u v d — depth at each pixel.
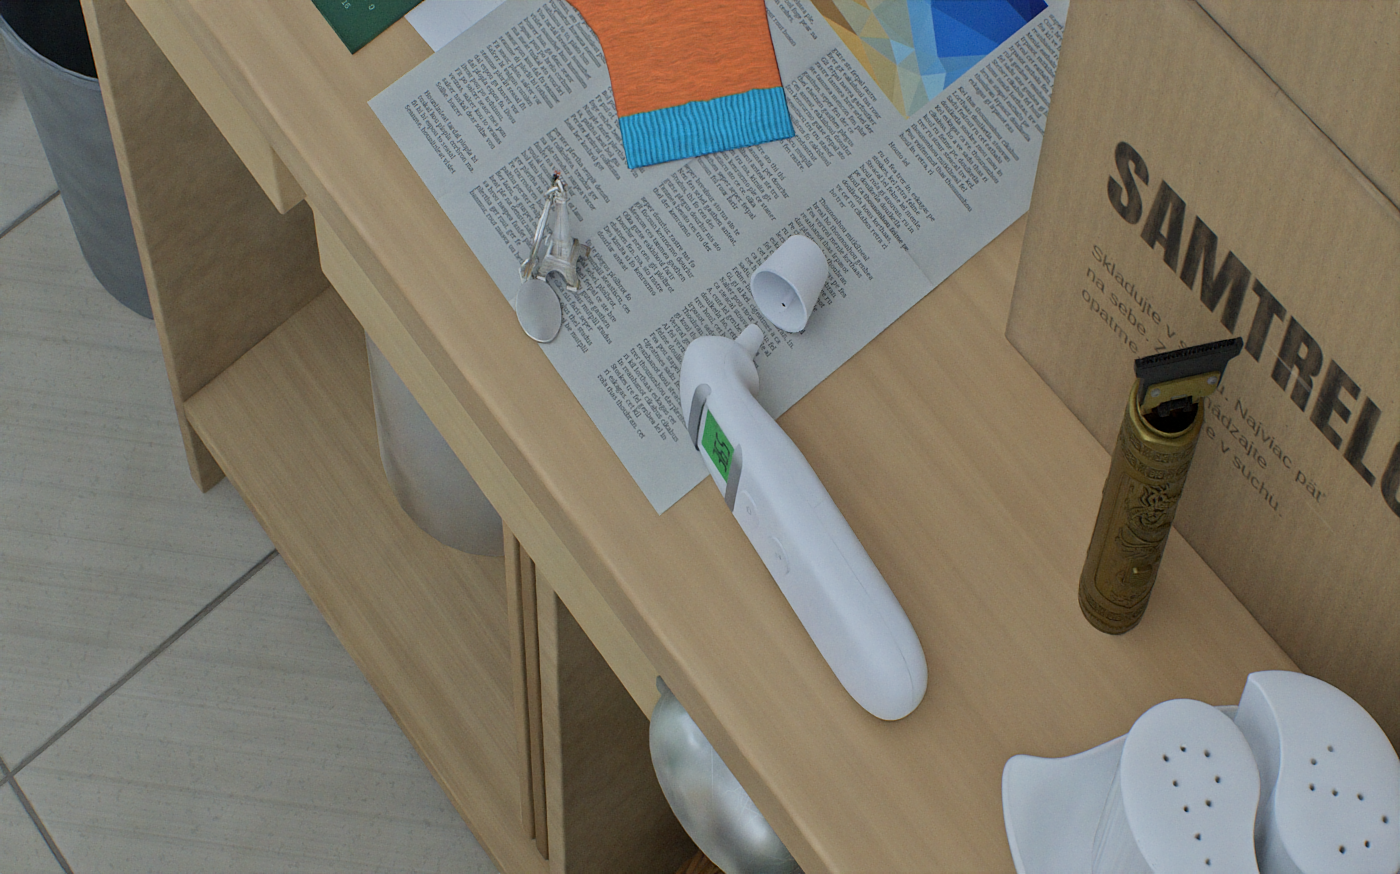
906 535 1.096
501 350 1.124
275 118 1.170
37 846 1.963
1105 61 0.970
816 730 1.059
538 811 1.794
